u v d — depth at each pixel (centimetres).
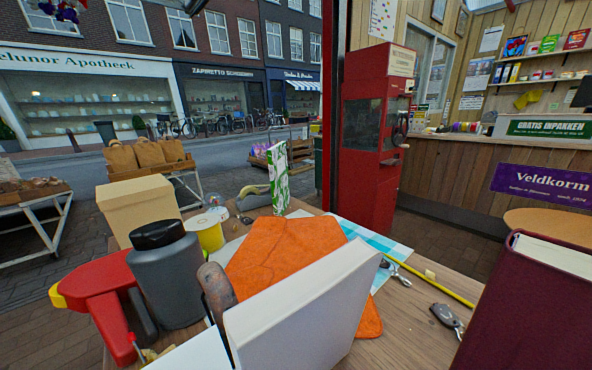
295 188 324.1
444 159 194.8
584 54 239.7
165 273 26.2
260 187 334.3
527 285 11.6
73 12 209.3
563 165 142.0
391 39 185.6
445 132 200.1
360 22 154.5
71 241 209.6
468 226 195.6
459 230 201.9
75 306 31.1
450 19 254.8
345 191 181.2
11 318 131.0
